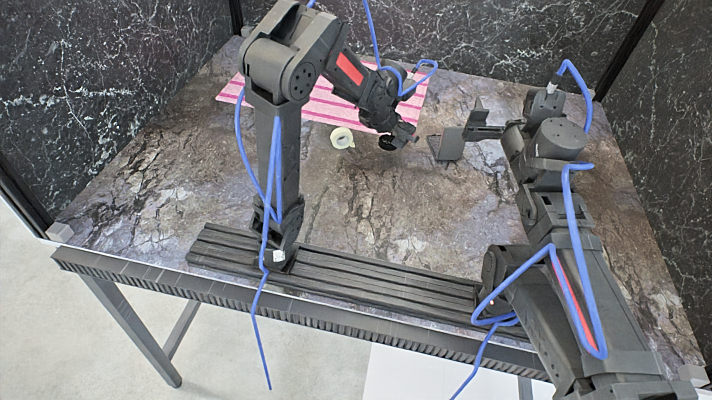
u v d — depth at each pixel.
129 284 0.763
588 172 1.054
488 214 0.916
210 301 0.755
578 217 0.515
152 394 1.424
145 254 0.762
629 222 0.941
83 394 1.404
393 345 0.727
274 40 0.517
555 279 0.491
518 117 1.203
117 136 0.926
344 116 1.118
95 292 0.931
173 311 1.640
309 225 0.847
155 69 1.011
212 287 0.731
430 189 0.955
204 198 0.871
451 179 0.986
